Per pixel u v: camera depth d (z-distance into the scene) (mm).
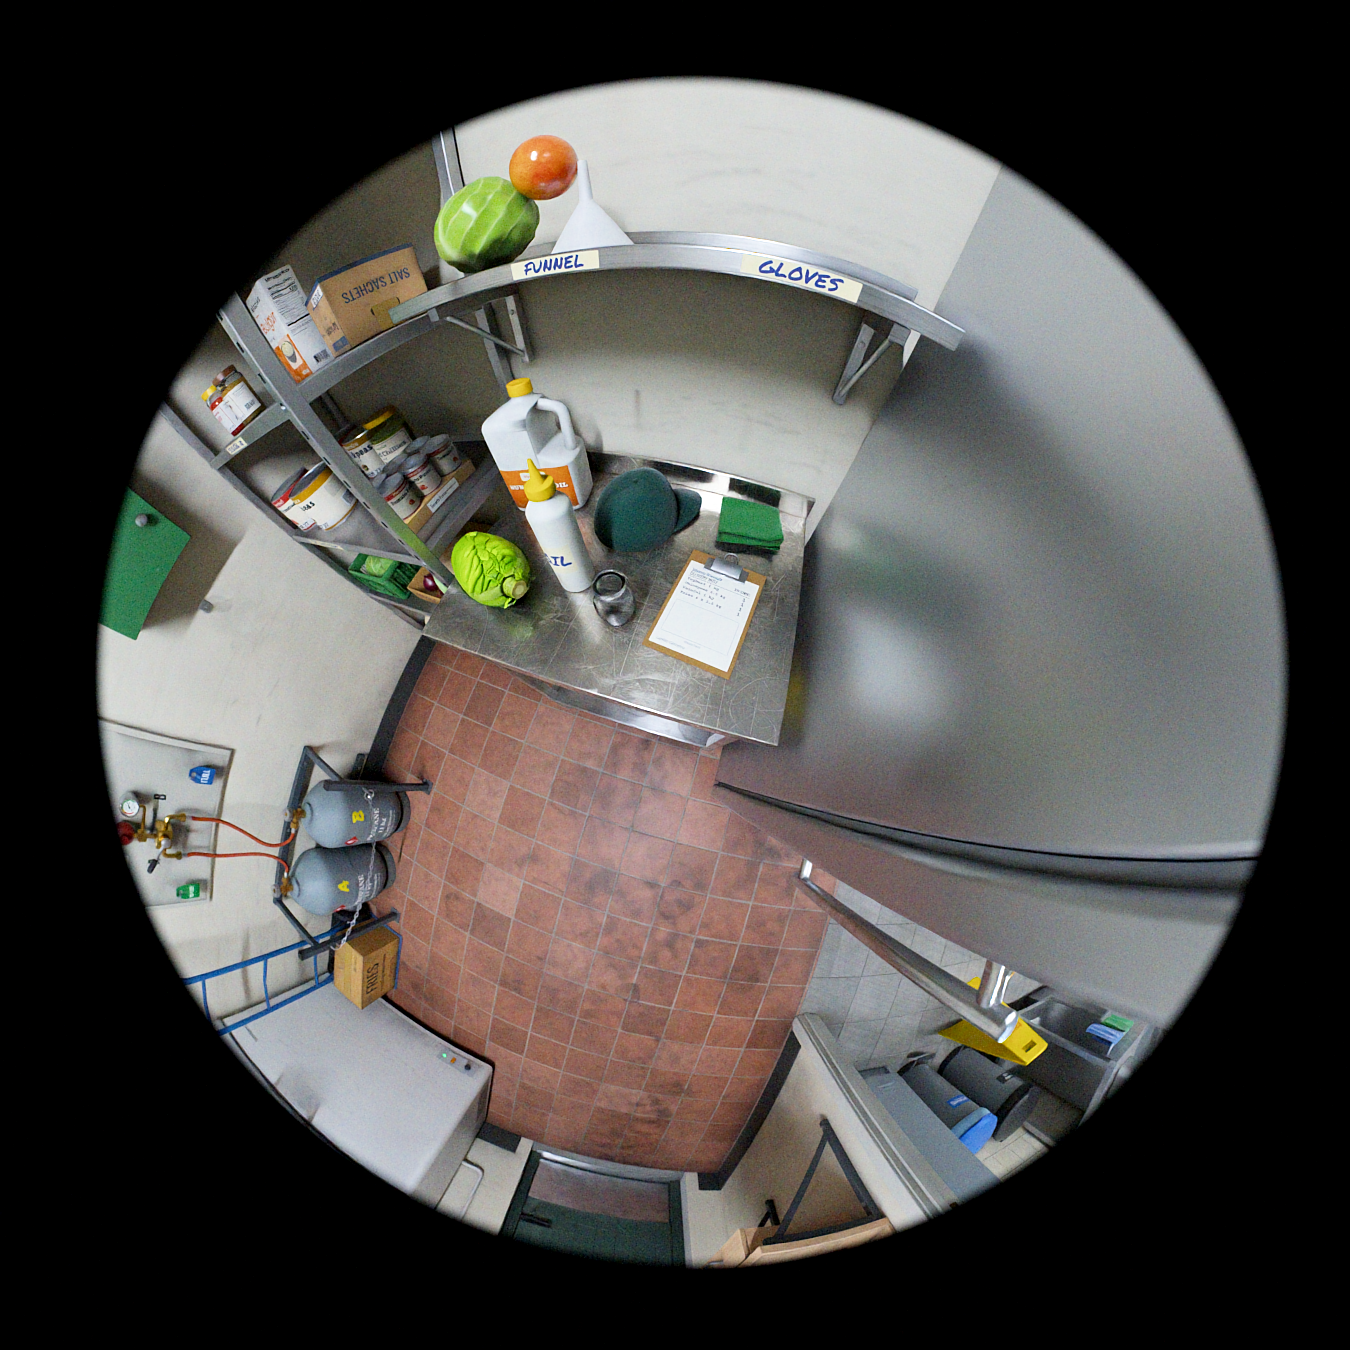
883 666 267
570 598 514
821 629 466
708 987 900
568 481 519
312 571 586
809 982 914
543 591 516
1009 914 74
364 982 495
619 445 591
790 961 958
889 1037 754
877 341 266
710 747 1059
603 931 967
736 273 141
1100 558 67
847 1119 295
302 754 627
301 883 447
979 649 151
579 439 508
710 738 1014
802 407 418
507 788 1145
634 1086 646
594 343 366
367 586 801
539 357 392
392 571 723
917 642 221
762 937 1000
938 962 919
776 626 527
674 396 458
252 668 415
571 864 1062
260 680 449
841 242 148
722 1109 599
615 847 1107
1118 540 56
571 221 113
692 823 1171
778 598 550
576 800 1163
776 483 596
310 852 550
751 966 946
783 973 934
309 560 562
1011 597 128
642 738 1286
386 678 1061
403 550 441
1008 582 131
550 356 391
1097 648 70
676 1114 576
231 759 329
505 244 119
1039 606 107
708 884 1080
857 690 307
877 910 1050
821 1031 715
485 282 139
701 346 355
